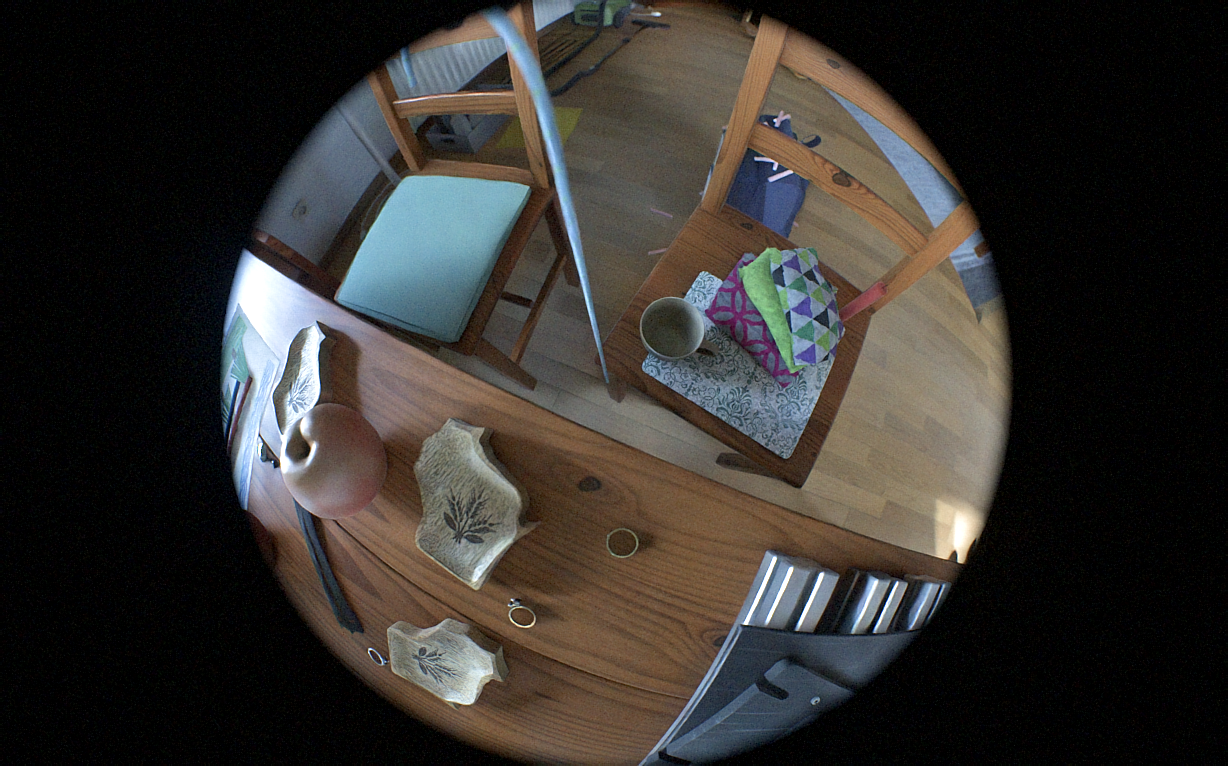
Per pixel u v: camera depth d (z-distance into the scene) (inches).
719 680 5.76
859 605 6.37
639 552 8.16
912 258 15.12
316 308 9.79
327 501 6.06
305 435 6.16
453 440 8.31
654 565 8.08
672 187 43.67
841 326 19.72
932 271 41.06
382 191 45.77
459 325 20.55
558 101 48.46
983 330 38.93
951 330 39.02
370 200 45.46
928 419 36.58
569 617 7.83
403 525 8.34
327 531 8.24
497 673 6.88
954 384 37.35
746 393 20.17
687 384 20.36
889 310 39.74
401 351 9.32
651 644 7.62
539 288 41.05
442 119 44.23
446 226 22.01
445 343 21.43
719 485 8.45
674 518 8.31
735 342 20.79
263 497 8.40
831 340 18.29
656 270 21.99
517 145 46.19
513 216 22.08
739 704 5.32
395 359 9.28
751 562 8.00
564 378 38.86
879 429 36.69
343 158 35.21
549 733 6.88
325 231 39.68
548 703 7.19
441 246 21.61
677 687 7.27
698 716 5.53
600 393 38.45
